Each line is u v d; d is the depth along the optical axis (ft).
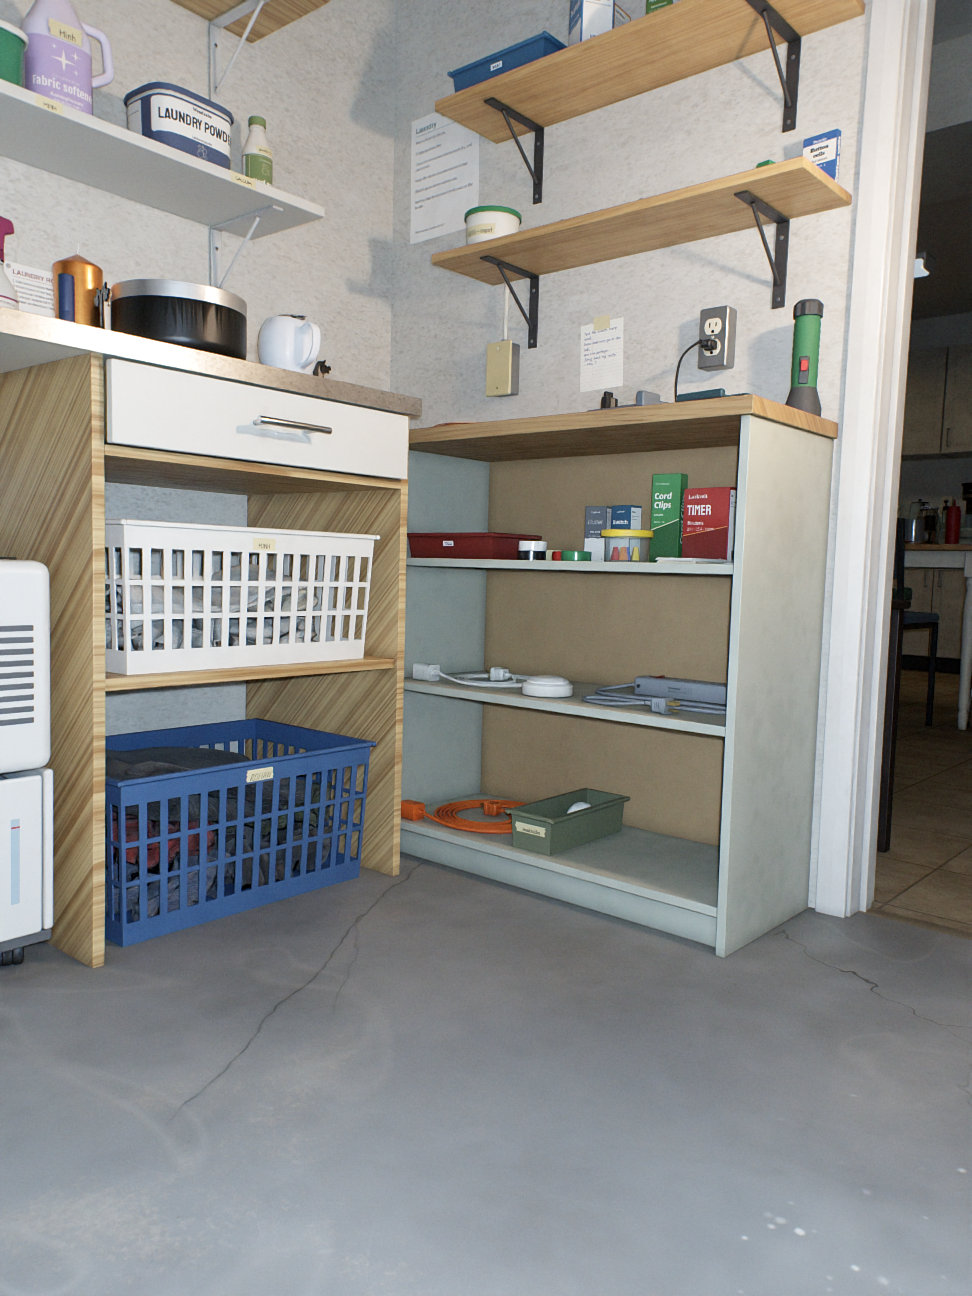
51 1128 3.369
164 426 4.660
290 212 6.277
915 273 18.377
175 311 4.771
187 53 6.407
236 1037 4.021
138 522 4.731
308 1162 3.206
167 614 4.933
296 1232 2.878
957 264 18.782
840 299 5.545
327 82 7.260
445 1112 3.513
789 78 5.676
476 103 6.501
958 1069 3.954
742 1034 4.175
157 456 4.708
